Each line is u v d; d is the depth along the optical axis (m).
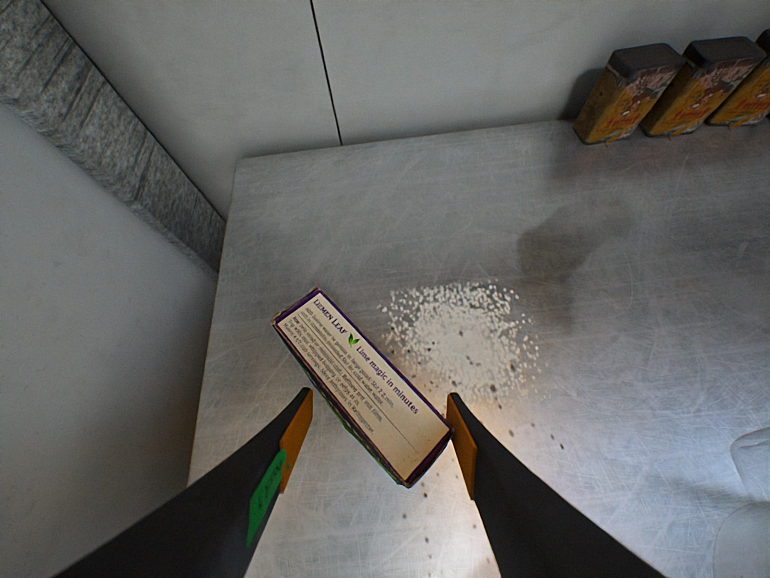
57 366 0.224
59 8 0.247
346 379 0.123
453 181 0.341
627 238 0.296
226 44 0.282
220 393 0.254
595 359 0.248
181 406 0.349
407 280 0.290
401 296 0.283
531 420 0.231
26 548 0.192
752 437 0.217
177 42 0.277
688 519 0.199
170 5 0.253
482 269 0.290
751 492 0.203
